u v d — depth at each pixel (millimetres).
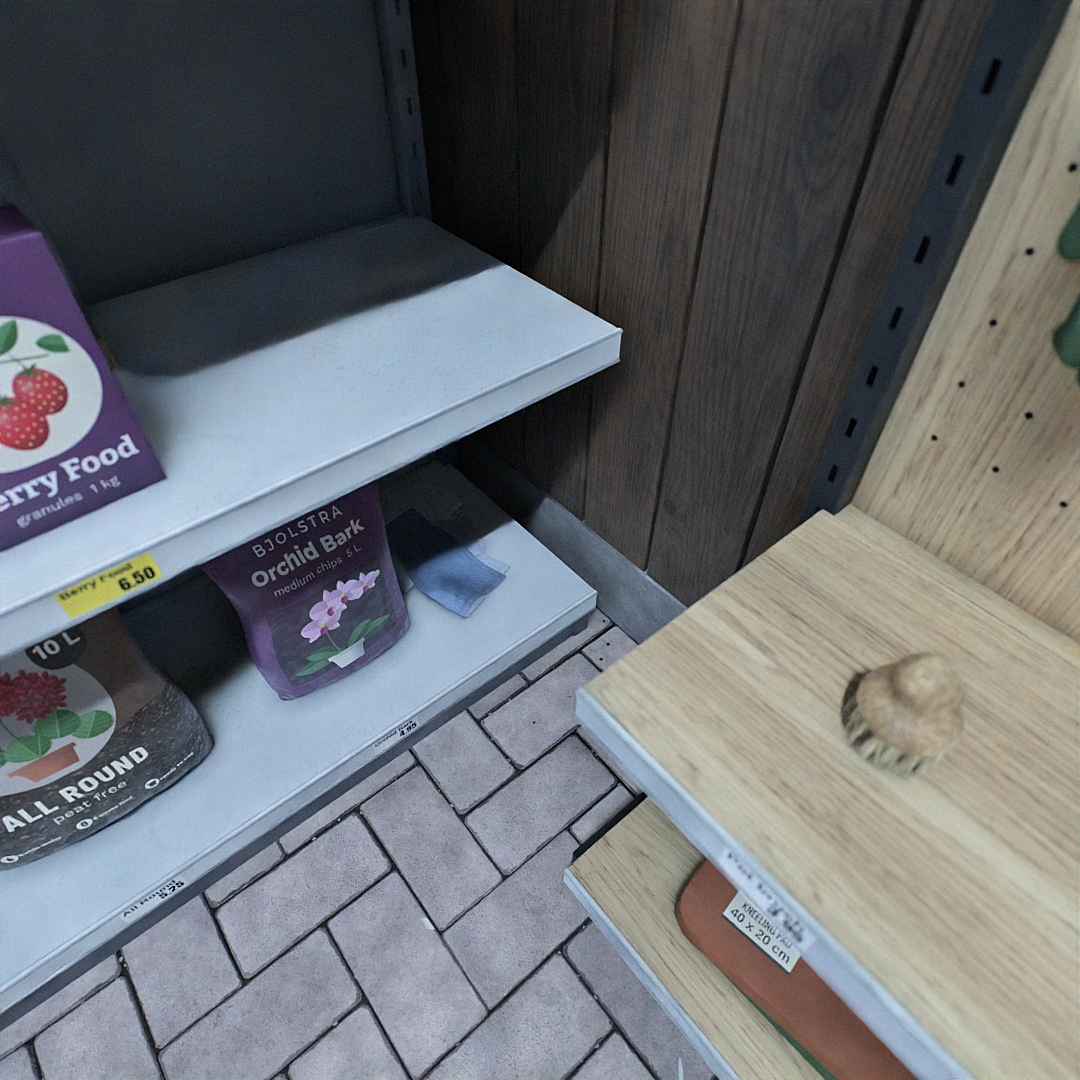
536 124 797
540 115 785
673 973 722
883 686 461
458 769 1022
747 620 559
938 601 573
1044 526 524
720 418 788
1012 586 567
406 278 830
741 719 499
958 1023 375
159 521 550
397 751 1024
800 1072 666
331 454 607
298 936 873
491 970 847
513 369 698
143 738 773
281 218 868
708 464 838
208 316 769
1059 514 512
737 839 441
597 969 848
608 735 508
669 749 483
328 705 935
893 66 499
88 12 652
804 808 455
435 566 1077
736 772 472
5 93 647
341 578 851
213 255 842
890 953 398
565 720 1077
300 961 853
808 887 422
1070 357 374
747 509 822
